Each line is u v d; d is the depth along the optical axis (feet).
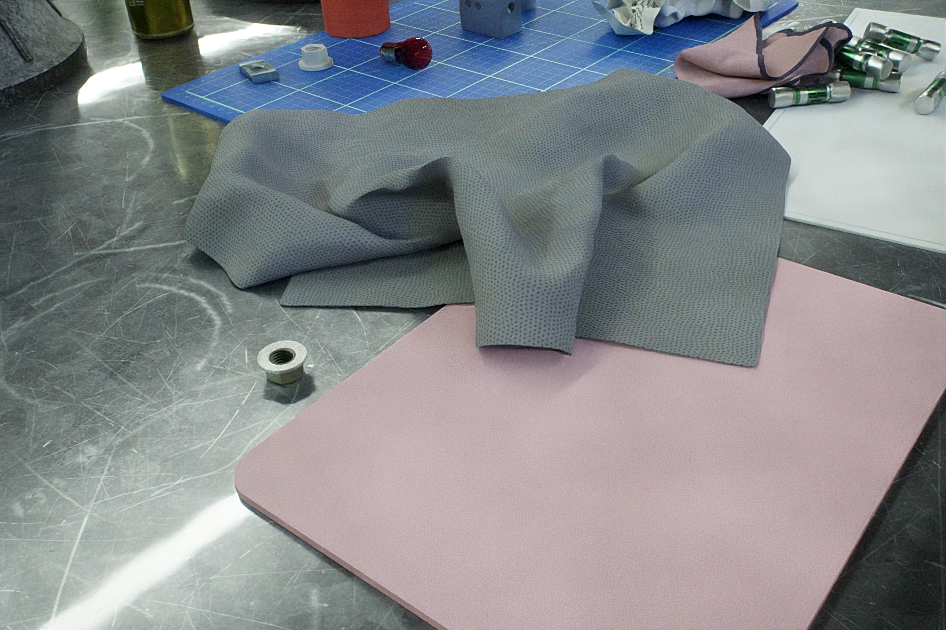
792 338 1.373
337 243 1.546
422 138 1.972
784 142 1.919
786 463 1.167
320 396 1.331
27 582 1.081
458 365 1.353
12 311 1.540
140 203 1.830
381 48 2.348
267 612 1.033
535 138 1.878
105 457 1.246
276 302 1.529
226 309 1.519
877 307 1.427
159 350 1.436
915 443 1.205
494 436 1.229
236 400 1.331
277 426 1.283
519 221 1.649
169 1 2.558
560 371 1.333
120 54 2.537
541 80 2.237
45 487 1.205
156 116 2.179
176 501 1.176
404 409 1.280
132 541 1.125
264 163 1.752
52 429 1.297
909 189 1.738
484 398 1.292
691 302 1.450
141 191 1.872
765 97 2.123
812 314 1.419
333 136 1.992
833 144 1.903
